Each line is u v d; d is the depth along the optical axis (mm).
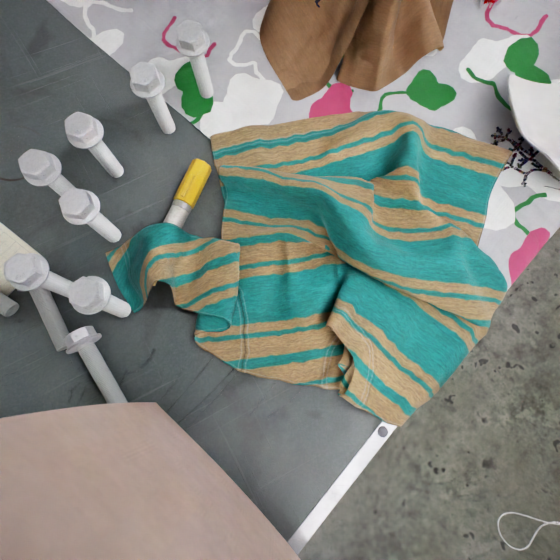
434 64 488
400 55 476
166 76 485
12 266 343
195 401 398
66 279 404
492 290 412
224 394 399
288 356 404
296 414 395
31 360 408
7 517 141
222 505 283
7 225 442
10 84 482
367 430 391
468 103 476
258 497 378
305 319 406
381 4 413
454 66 487
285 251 418
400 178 410
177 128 470
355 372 383
